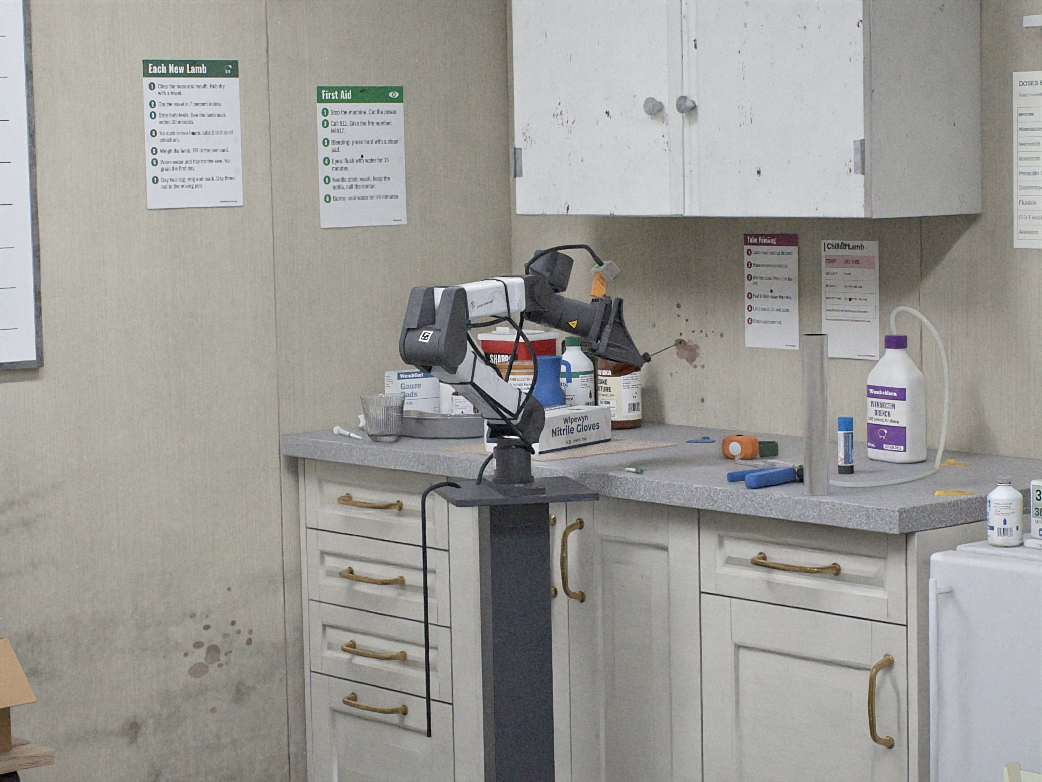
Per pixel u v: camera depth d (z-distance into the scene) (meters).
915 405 4.437
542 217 5.417
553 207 4.930
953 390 4.610
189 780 5.045
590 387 5.143
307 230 5.153
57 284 4.794
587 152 4.845
